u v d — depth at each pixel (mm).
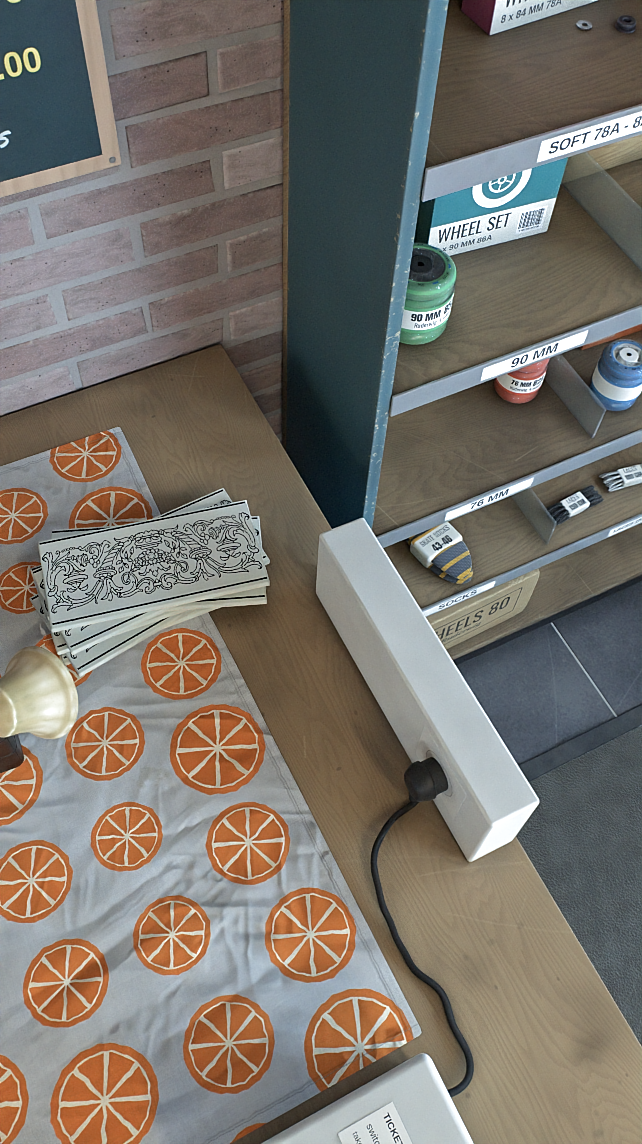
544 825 2007
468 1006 949
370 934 979
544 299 1297
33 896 985
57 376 1297
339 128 1009
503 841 1007
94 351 1295
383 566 1050
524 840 1989
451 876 1012
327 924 982
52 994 940
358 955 968
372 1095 796
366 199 1014
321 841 1025
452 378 1219
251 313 1370
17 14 892
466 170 944
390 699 1054
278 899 993
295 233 1231
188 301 1297
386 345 1111
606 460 1975
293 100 1087
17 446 1277
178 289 1276
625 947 1889
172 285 1264
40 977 947
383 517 1495
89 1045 918
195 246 1232
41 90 958
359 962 965
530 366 1541
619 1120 903
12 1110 889
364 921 985
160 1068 910
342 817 1040
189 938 970
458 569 1794
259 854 1016
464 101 984
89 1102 894
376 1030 934
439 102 982
